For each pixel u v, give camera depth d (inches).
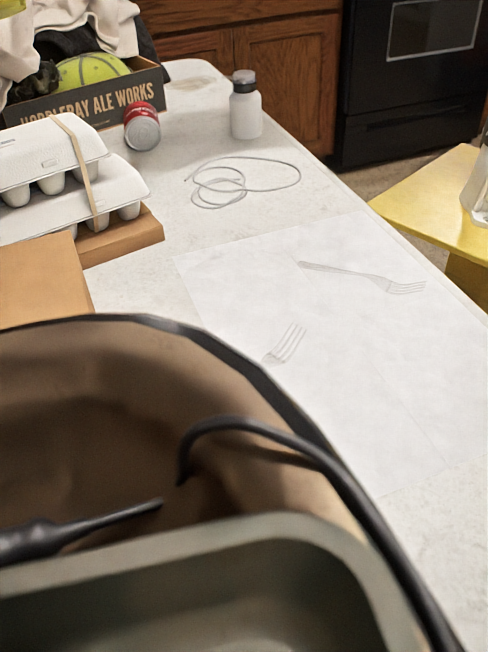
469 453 18.87
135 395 11.56
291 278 26.77
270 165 36.06
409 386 21.29
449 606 15.14
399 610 6.43
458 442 19.24
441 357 22.37
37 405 12.11
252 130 38.81
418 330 23.63
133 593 7.21
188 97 46.53
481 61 88.00
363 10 74.91
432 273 26.63
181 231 30.47
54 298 18.94
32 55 38.38
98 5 41.34
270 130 40.39
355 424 20.06
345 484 8.94
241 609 7.63
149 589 7.23
